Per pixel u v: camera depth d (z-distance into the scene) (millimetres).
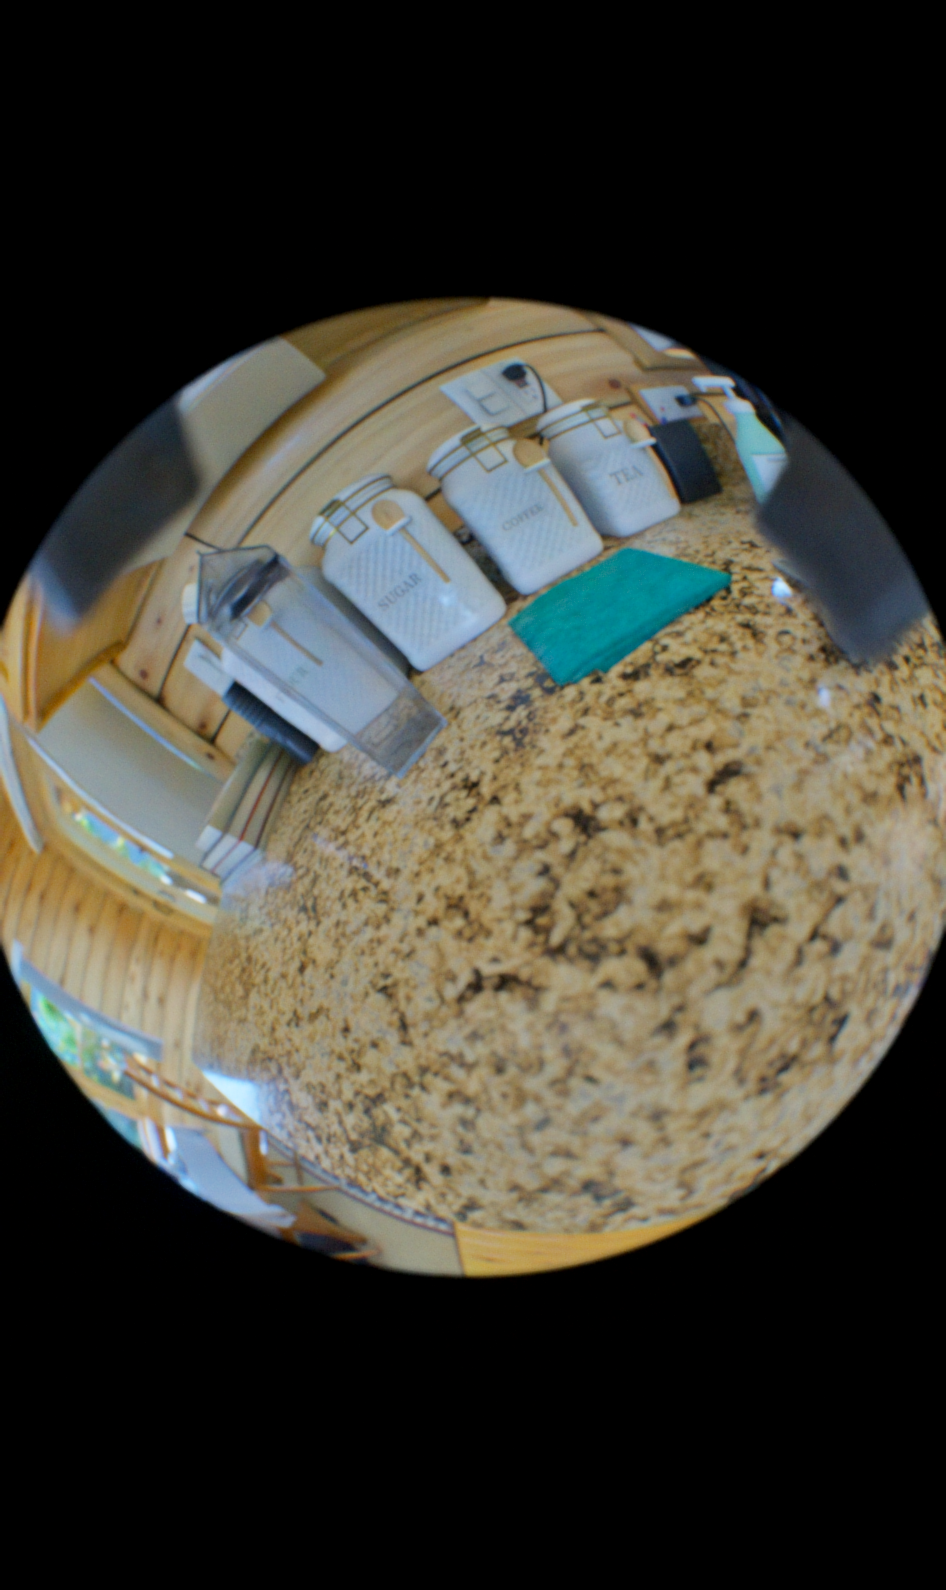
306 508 320
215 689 499
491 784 181
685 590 154
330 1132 98
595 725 157
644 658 159
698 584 149
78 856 958
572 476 242
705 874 89
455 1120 82
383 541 243
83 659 254
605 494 232
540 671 215
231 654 281
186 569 329
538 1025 94
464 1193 54
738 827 88
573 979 97
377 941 166
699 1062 55
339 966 172
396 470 302
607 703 159
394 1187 63
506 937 123
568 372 166
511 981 110
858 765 60
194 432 84
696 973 73
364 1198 522
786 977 53
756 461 103
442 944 139
